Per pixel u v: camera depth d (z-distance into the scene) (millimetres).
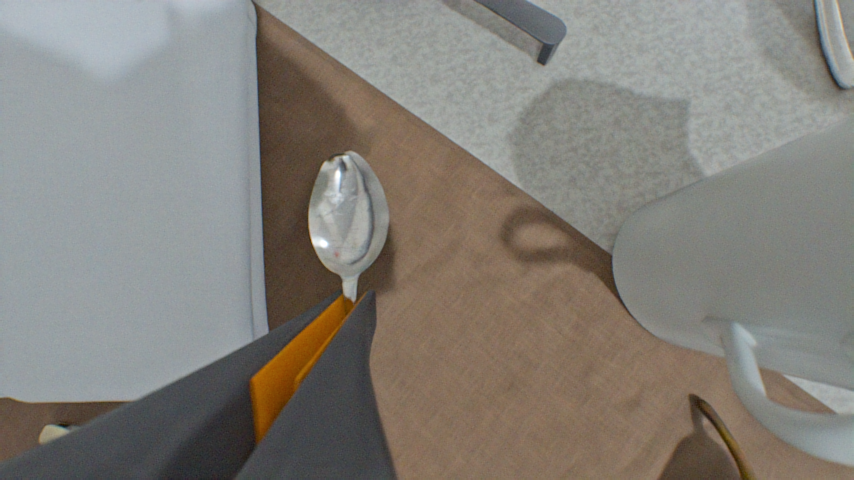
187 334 122
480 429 137
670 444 130
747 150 148
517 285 145
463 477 134
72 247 119
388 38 171
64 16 113
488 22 168
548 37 146
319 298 151
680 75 156
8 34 109
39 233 116
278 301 152
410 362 143
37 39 112
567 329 140
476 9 170
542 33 146
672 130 152
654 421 132
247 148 128
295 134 165
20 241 115
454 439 137
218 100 117
